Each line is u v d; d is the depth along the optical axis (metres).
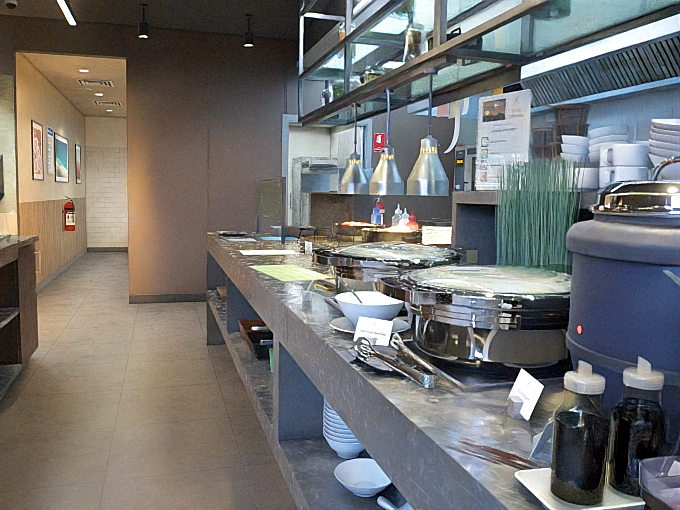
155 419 3.137
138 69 6.119
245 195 6.580
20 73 6.077
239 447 2.815
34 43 5.805
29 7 5.469
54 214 8.025
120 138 11.415
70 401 3.370
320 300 1.775
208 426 3.061
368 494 1.482
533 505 0.609
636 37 2.986
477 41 2.385
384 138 6.993
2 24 5.703
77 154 10.222
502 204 1.518
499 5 2.591
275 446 1.870
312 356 1.390
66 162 9.017
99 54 5.993
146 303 6.370
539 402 0.921
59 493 2.337
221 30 6.223
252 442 2.875
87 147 11.254
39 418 3.104
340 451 1.693
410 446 0.844
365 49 5.696
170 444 2.829
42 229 7.202
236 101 6.448
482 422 0.836
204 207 6.461
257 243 3.719
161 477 2.497
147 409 3.278
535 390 0.833
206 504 2.288
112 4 5.375
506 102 1.761
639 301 0.720
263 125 6.562
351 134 7.290
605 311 0.763
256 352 2.708
